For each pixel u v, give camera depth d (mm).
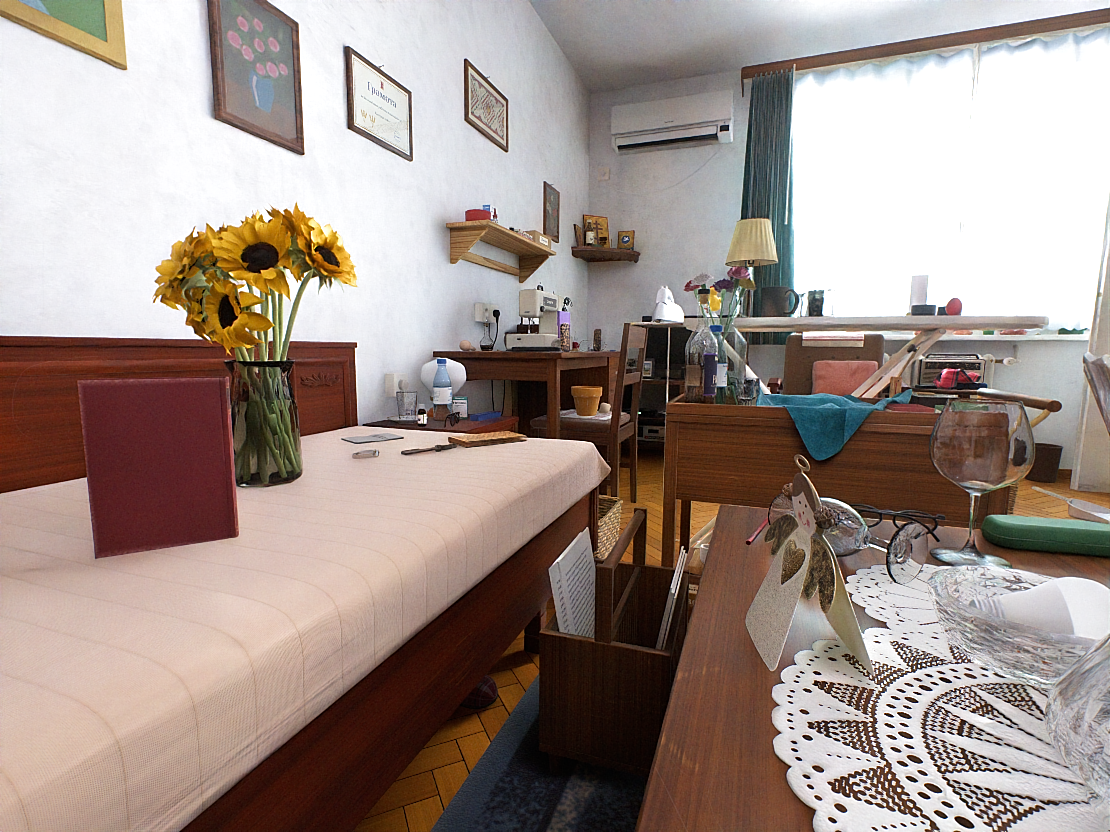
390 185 1952
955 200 3181
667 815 326
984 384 2913
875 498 1187
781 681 459
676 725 404
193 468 676
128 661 428
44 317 1030
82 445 1055
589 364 2491
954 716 416
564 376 2869
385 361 1974
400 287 2034
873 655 495
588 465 1383
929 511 1155
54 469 1015
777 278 3495
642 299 4057
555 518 1171
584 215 3985
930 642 517
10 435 952
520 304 2472
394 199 1976
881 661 485
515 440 1439
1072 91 3109
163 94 1210
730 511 940
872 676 467
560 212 3567
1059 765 364
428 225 2183
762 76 3397
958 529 853
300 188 1577
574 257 3873
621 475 3312
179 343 1214
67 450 1032
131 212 1161
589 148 4066
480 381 2656
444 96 2244
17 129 979
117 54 1110
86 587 560
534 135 3115
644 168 3946
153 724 394
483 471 1091
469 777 967
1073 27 2857
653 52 3460
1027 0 2924
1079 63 3078
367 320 1873
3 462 945
